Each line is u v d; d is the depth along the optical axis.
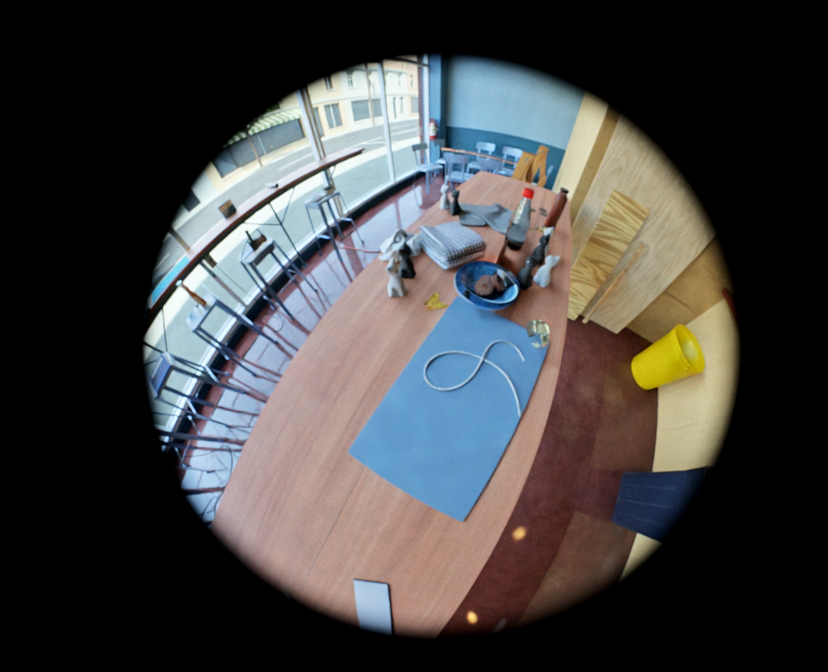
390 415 0.402
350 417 0.399
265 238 1.158
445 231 0.585
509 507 0.321
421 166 2.703
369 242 2.295
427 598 0.224
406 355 0.466
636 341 1.738
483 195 0.862
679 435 1.008
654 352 1.300
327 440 0.373
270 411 0.389
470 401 0.418
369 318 0.509
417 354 0.464
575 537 0.961
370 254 2.182
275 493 0.304
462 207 0.773
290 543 0.254
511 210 0.796
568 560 0.873
